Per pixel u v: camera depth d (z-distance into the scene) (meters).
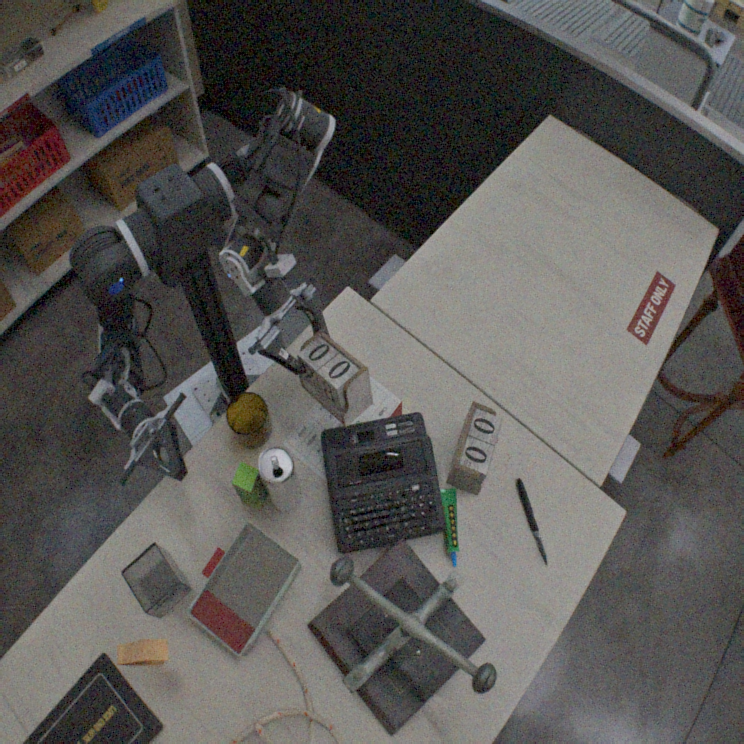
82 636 0.810
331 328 1.109
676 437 1.882
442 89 1.710
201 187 0.880
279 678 0.803
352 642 0.785
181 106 2.374
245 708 0.778
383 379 1.058
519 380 1.066
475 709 0.786
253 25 2.126
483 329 1.119
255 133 2.699
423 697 0.749
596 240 1.252
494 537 0.920
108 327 1.015
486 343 1.104
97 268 0.801
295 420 1.013
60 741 0.712
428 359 1.082
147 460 0.823
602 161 1.395
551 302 1.158
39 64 1.638
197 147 2.539
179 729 0.754
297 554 0.899
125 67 2.197
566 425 1.023
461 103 1.695
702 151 1.211
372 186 2.328
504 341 1.107
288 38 2.042
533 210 1.287
